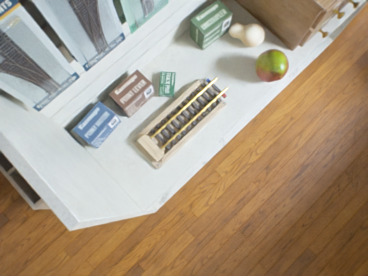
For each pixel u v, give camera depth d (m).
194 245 1.514
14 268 1.496
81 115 1.019
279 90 1.557
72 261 1.502
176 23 1.024
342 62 1.717
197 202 1.559
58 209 0.403
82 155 0.858
